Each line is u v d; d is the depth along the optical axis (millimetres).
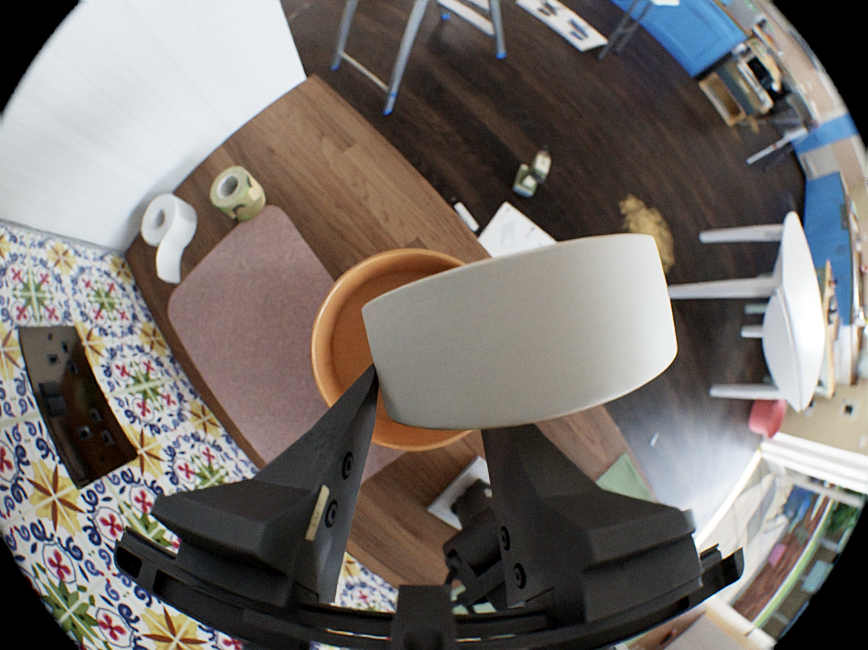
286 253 347
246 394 344
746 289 862
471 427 76
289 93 348
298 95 349
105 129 160
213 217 343
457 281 74
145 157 246
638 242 73
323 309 287
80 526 83
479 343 73
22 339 97
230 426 346
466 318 74
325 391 290
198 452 272
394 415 99
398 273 352
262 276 345
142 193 286
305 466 69
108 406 181
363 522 359
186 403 307
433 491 366
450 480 367
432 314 78
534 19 1325
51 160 111
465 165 1293
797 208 1600
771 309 729
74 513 85
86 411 151
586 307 68
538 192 1318
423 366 82
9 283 89
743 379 1453
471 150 1295
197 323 339
